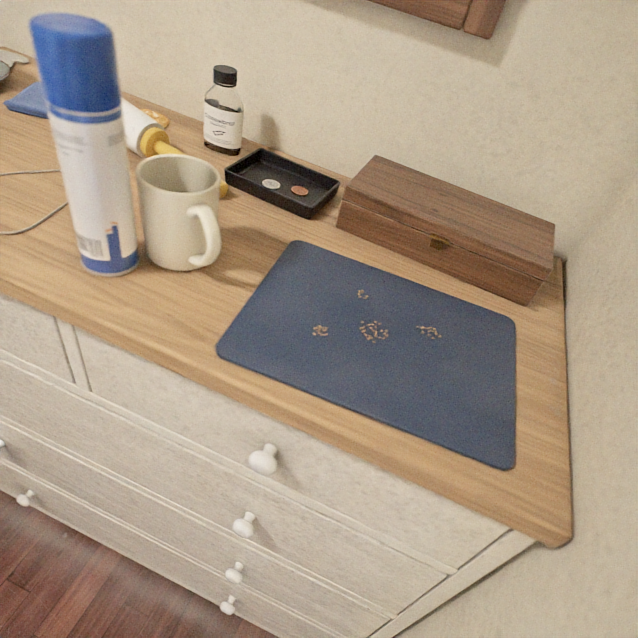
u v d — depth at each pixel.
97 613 0.990
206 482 0.588
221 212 0.576
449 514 0.427
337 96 0.651
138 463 0.634
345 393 0.407
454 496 0.382
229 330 0.431
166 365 0.419
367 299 0.506
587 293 0.549
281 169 0.678
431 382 0.437
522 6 0.515
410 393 0.422
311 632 0.846
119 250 0.439
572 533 0.375
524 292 0.553
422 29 0.564
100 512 0.860
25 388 0.613
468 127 0.614
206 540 0.735
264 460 0.445
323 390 0.404
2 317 0.509
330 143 0.698
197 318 0.440
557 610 0.352
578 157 0.588
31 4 0.735
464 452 0.388
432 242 0.560
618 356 0.420
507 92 0.572
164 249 0.458
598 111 0.550
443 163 0.655
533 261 0.527
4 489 1.034
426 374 0.444
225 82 0.612
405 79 0.605
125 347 0.425
